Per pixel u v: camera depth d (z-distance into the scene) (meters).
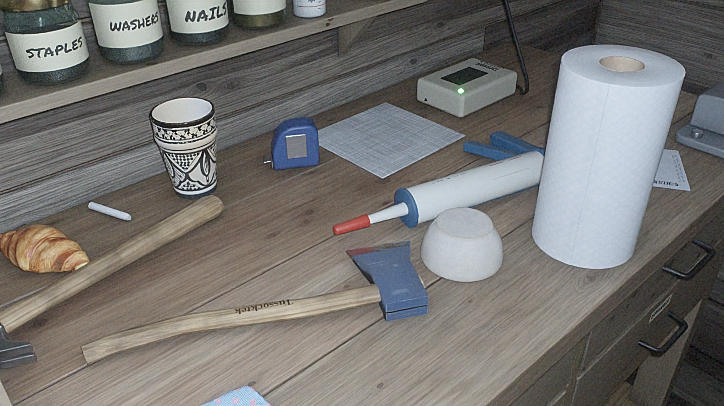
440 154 0.974
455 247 0.709
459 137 1.017
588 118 0.647
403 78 1.232
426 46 1.248
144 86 0.870
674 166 0.933
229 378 0.604
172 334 0.639
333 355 0.627
